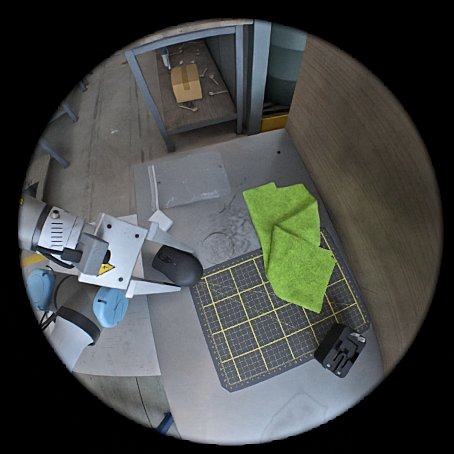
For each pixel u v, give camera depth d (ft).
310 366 0.978
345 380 0.936
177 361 1.016
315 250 1.151
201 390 0.962
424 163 0.519
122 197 4.779
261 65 3.364
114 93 6.309
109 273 0.770
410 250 0.679
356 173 0.891
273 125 5.097
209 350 1.022
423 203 0.572
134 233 0.830
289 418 0.888
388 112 0.597
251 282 1.133
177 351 1.034
